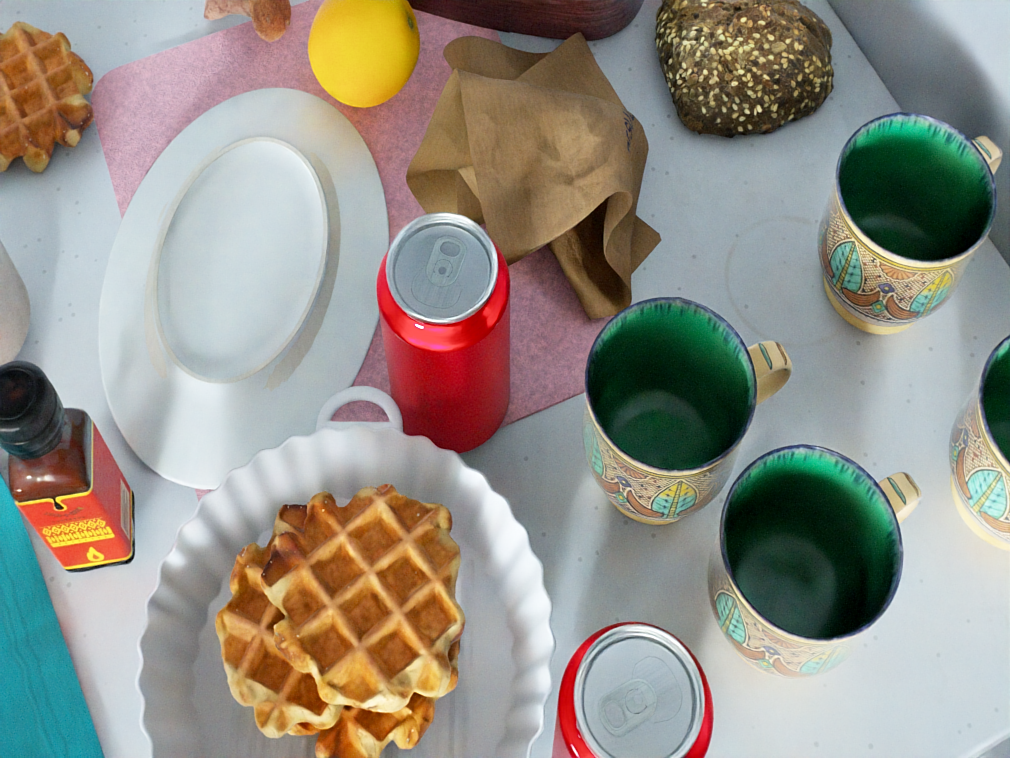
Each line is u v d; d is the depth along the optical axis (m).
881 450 0.692
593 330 0.722
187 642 0.634
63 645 0.645
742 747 0.624
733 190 0.766
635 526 0.674
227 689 0.634
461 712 0.629
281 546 0.585
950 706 0.633
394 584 0.581
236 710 0.629
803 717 0.631
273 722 0.568
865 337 0.722
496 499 0.638
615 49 0.812
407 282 0.596
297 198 0.740
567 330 0.722
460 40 0.778
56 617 0.651
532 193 0.705
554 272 0.739
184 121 0.786
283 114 0.777
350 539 0.583
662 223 0.756
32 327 0.727
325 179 0.750
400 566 0.584
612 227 0.687
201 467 0.680
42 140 0.766
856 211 0.733
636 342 0.657
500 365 0.633
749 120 0.767
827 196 0.763
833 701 0.634
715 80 0.760
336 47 0.739
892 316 0.686
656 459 0.673
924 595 0.657
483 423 0.662
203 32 0.819
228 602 0.591
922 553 0.667
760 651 0.593
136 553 0.668
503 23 0.810
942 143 0.687
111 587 0.660
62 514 0.606
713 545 0.619
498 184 0.709
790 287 0.736
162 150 0.777
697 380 0.676
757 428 0.698
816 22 0.787
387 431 0.652
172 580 0.627
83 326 0.727
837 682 0.638
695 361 0.665
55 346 0.721
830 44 0.800
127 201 0.761
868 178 0.720
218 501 0.641
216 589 0.652
